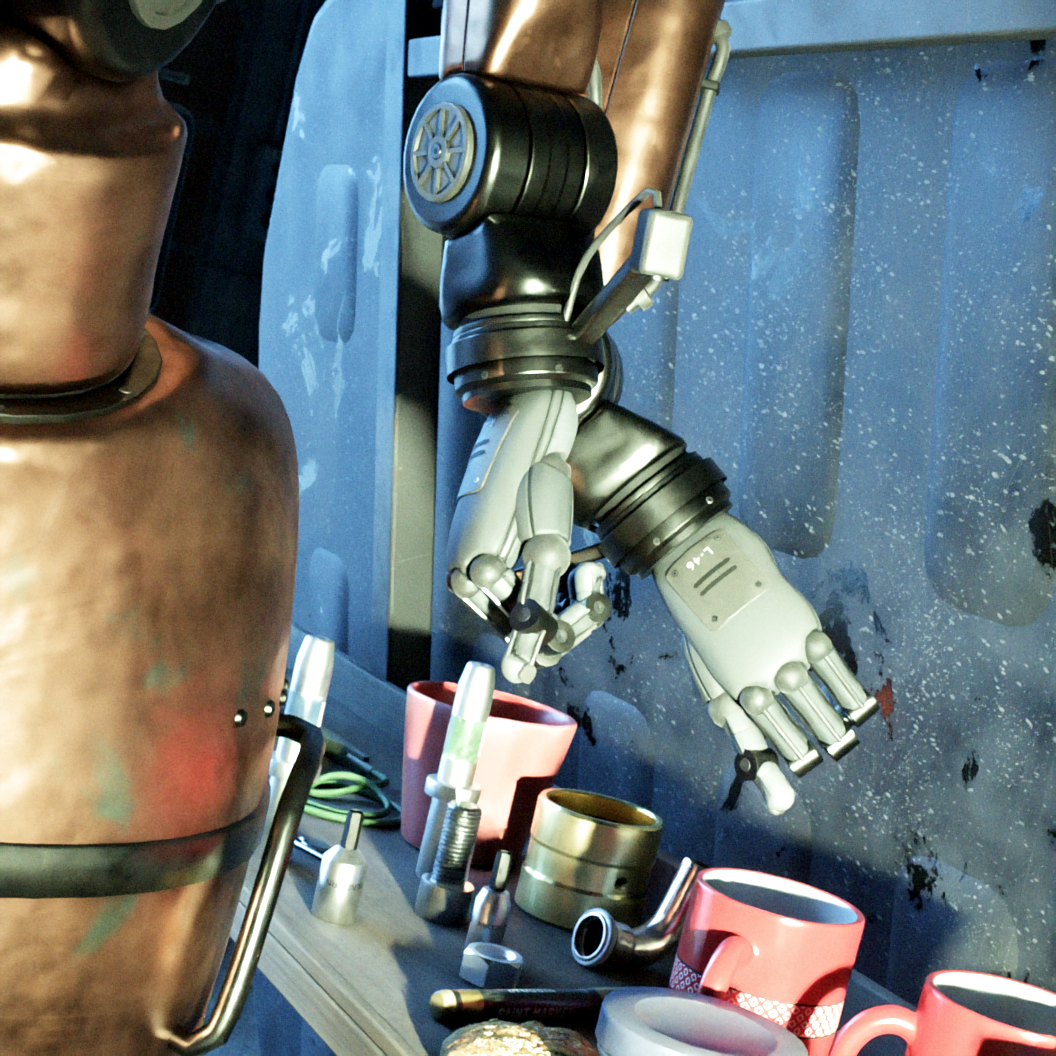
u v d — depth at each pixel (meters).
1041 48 0.932
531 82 0.804
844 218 1.081
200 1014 0.794
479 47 0.794
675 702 1.277
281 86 3.946
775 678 0.834
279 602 0.768
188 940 0.746
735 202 1.184
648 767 1.309
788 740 0.841
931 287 1.019
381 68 1.669
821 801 1.131
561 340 0.781
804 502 1.127
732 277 1.191
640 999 0.790
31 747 0.664
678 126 0.875
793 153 1.120
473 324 0.792
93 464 0.650
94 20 0.587
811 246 1.109
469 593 0.779
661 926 1.055
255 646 0.747
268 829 1.105
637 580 1.315
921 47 1.015
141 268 0.660
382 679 1.582
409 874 1.148
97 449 0.649
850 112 1.071
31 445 0.632
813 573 1.129
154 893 0.716
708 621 0.848
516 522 0.766
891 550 1.061
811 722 0.843
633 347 1.297
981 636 0.996
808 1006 0.864
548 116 0.795
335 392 1.801
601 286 0.799
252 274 4.000
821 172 1.096
